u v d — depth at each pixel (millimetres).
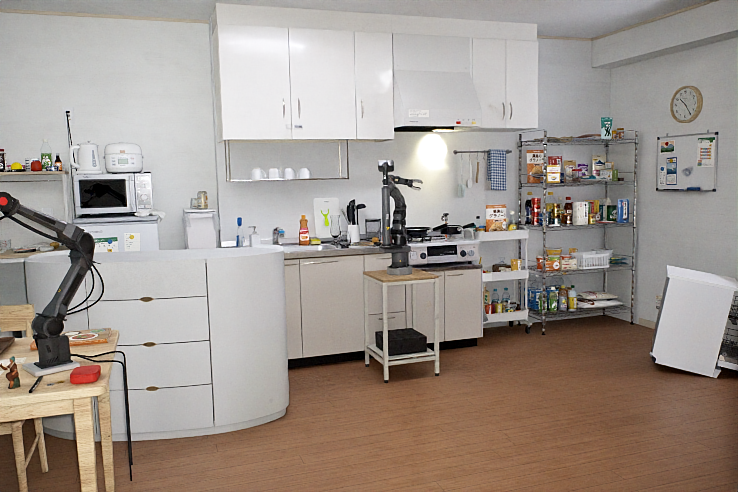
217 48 4062
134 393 3075
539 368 4139
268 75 4124
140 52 4312
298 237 4655
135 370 3063
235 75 4057
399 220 4010
